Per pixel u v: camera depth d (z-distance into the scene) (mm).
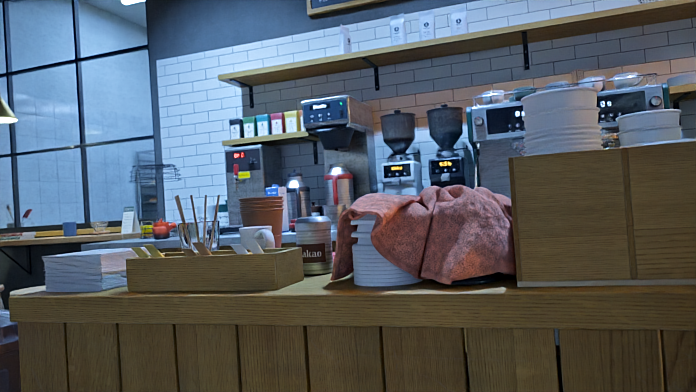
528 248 623
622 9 2362
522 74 2741
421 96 2915
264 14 3240
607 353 576
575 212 606
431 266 684
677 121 728
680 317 542
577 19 2423
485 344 618
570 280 609
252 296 705
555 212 613
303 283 778
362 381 668
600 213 598
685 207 570
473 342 622
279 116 3005
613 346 574
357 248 723
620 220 591
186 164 3421
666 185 576
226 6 3328
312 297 677
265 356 713
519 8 2745
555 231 613
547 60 2701
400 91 2954
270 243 877
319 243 865
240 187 2992
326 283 763
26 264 3892
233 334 729
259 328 715
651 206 581
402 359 651
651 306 551
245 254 743
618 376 572
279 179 3122
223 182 3331
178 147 3441
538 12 2714
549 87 2222
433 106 2894
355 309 658
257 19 3256
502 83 2774
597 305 568
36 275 3860
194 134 3400
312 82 3129
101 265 842
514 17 2753
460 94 2846
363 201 707
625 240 590
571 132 630
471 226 657
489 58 2795
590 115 637
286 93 3185
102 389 804
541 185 618
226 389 733
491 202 684
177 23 3449
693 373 549
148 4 3523
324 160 2920
